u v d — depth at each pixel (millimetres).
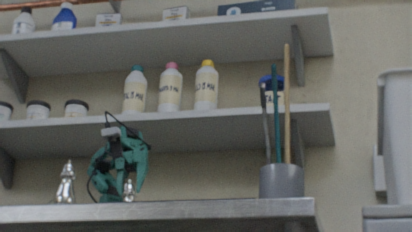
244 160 2075
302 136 1989
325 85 2113
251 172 2055
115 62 2250
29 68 2313
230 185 2054
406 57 2091
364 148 2008
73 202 1561
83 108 2129
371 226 1265
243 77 2185
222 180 2065
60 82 2329
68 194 1560
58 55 2233
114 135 1698
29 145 2146
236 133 1996
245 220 1380
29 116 2130
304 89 2123
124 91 2102
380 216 1273
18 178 2220
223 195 2046
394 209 1270
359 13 2184
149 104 2221
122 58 2227
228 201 1386
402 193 1320
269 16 1998
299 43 2051
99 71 2304
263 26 2032
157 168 2127
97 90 2284
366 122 2038
